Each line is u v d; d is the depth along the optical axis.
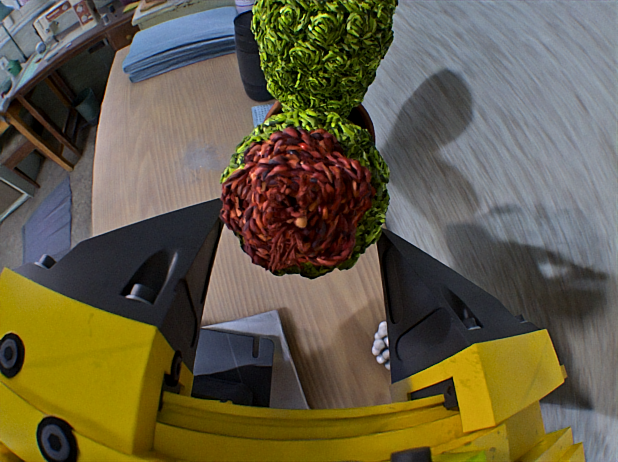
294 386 0.274
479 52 0.123
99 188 0.344
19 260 0.928
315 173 0.053
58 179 1.142
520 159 0.131
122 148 0.371
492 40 0.107
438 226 0.256
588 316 0.092
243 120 0.404
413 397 0.059
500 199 0.162
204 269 0.065
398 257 0.085
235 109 0.411
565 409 0.100
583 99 0.068
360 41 0.070
